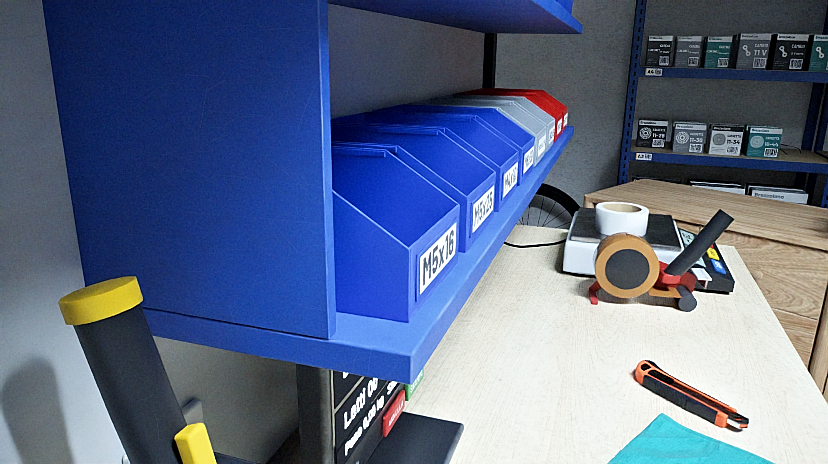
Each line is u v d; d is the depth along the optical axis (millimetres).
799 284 1776
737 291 1140
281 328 344
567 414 737
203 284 353
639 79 3074
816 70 2472
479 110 852
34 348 354
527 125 977
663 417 718
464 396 774
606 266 1043
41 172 347
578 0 3061
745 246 1868
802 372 842
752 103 2941
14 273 337
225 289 349
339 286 366
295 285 333
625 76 3091
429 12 774
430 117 730
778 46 2501
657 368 816
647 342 929
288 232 325
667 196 2253
